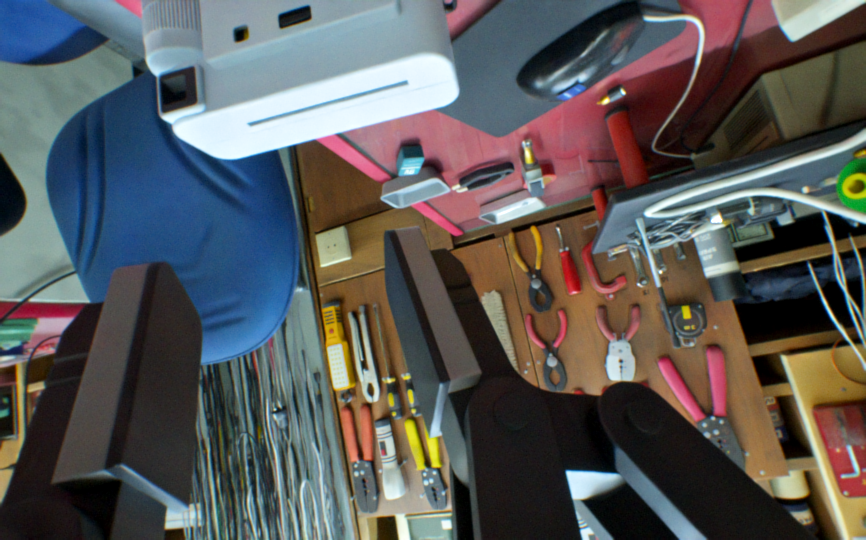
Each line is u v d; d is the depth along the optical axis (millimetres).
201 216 569
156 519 56
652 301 809
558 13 309
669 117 544
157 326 63
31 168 907
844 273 777
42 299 866
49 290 881
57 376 57
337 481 977
